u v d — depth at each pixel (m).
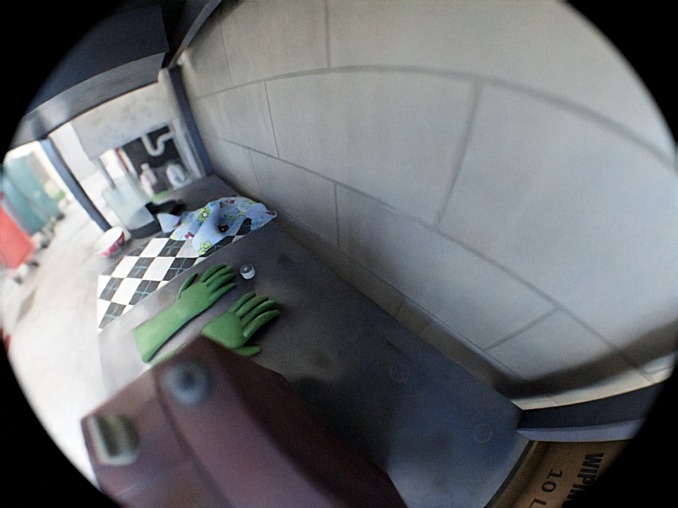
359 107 0.238
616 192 0.088
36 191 0.833
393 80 0.182
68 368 0.370
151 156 1.192
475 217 0.220
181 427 0.089
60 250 0.893
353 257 0.498
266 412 0.124
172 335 0.364
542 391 0.251
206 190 0.811
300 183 0.473
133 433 0.075
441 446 0.227
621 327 0.115
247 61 0.313
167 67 0.468
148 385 0.106
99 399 0.338
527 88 0.102
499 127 0.143
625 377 0.110
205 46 0.373
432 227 0.279
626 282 0.103
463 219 0.235
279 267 0.498
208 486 0.063
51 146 0.293
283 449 0.090
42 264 0.784
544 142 0.120
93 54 0.116
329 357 0.350
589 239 0.126
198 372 0.117
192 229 0.549
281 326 0.393
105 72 0.161
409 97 0.185
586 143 0.092
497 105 0.131
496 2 0.063
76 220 1.211
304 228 0.611
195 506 0.050
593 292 0.138
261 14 0.202
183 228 0.590
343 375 0.327
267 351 0.356
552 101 0.094
